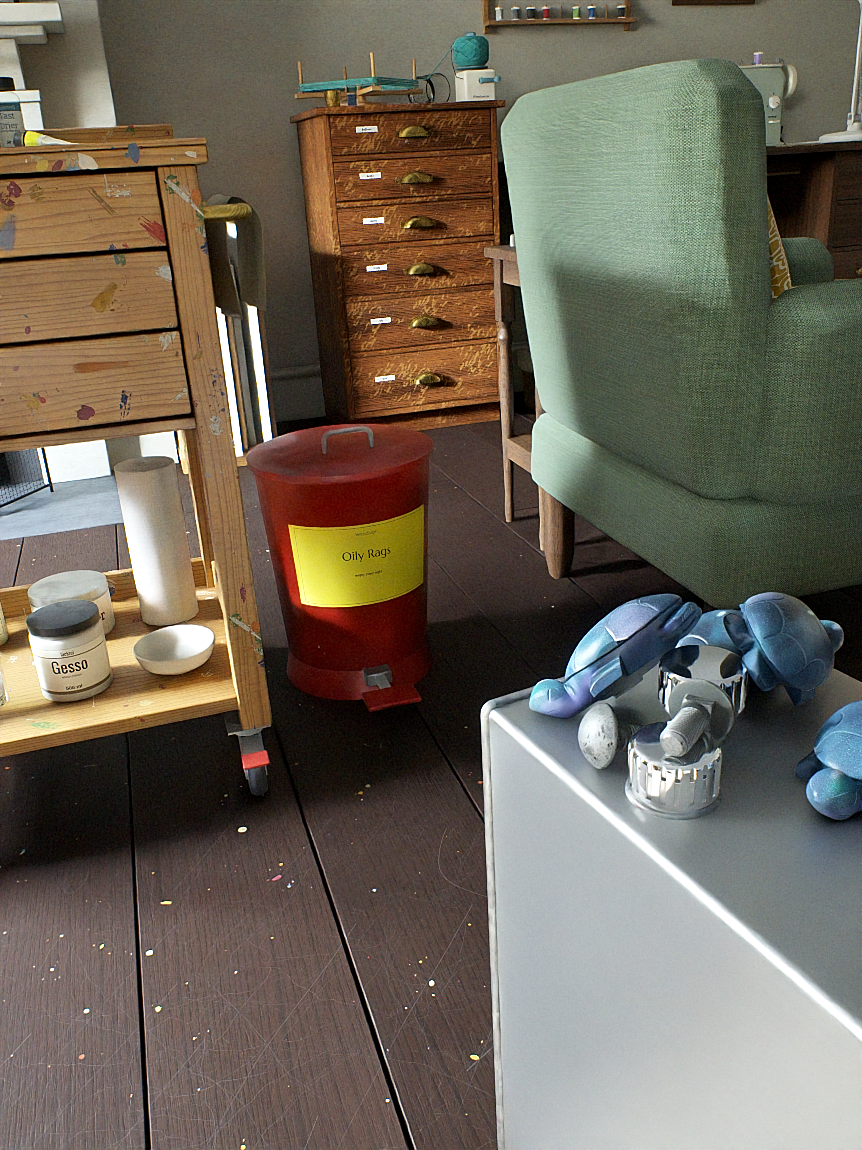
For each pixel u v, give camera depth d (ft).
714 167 3.638
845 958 1.153
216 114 9.449
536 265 5.104
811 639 1.568
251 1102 2.841
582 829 1.512
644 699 1.725
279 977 3.278
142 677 4.263
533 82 10.250
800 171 9.975
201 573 5.157
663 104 3.640
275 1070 2.938
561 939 1.665
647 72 3.852
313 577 4.715
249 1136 2.741
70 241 3.267
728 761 1.537
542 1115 1.916
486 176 9.134
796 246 5.930
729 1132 1.331
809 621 1.597
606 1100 1.648
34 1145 2.753
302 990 3.220
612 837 1.436
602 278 4.445
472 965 3.280
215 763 4.498
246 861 3.842
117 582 5.036
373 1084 2.875
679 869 1.314
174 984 3.275
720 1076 1.320
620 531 4.995
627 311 4.305
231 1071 2.943
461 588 6.204
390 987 3.212
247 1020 3.118
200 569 5.147
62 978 3.328
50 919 3.600
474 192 9.158
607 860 1.464
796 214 10.140
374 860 3.806
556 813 1.578
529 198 4.942
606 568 6.371
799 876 1.287
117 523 7.762
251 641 3.980
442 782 4.262
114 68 9.055
